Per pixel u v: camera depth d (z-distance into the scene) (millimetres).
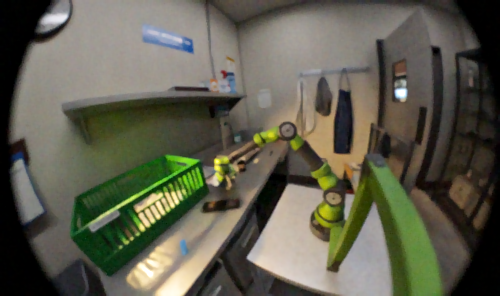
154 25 640
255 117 2002
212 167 995
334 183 399
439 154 889
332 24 1134
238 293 549
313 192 736
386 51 888
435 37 511
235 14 1382
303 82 1493
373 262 279
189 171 569
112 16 364
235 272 558
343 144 1447
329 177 412
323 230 440
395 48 722
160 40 716
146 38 619
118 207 285
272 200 1721
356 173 1275
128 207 316
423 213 804
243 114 1942
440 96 735
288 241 463
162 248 352
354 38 1088
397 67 2105
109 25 374
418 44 425
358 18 967
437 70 684
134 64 595
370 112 1283
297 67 1505
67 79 260
